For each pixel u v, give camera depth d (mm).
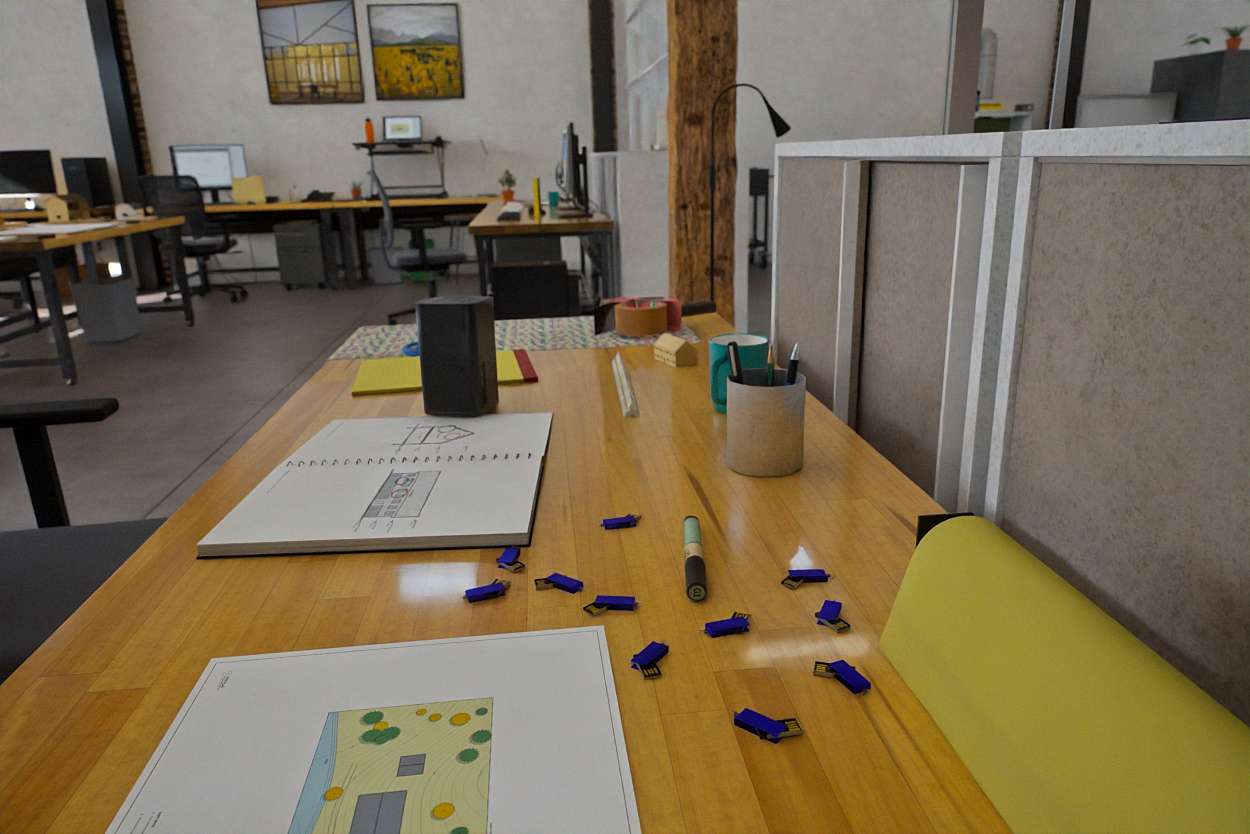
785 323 1607
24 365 4525
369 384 1340
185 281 6105
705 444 1044
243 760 512
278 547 778
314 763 508
